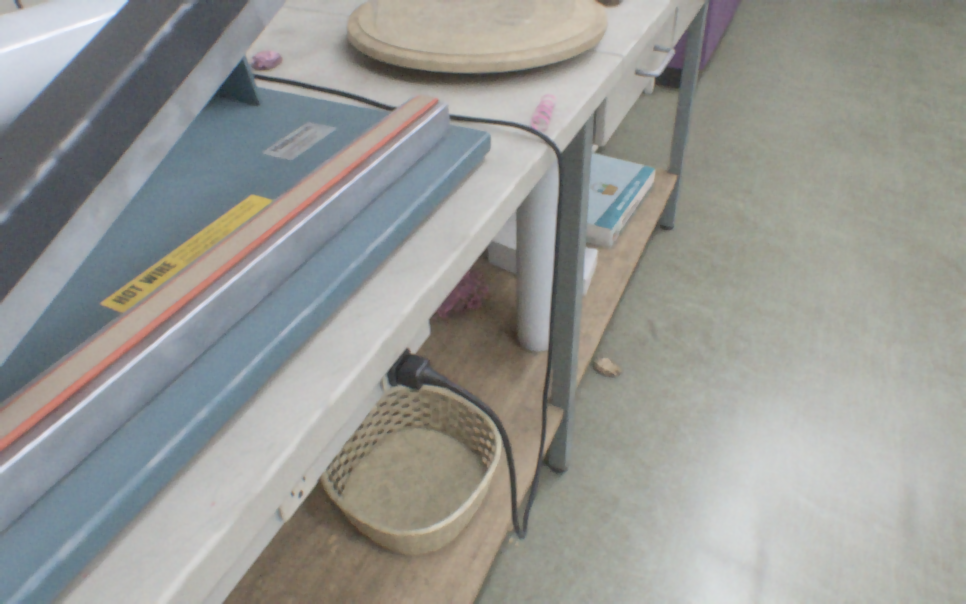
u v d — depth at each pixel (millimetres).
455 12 939
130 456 361
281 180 594
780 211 2213
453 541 1089
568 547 1287
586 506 1357
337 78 856
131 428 376
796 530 1309
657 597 1208
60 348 428
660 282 1925
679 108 1909
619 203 1785
